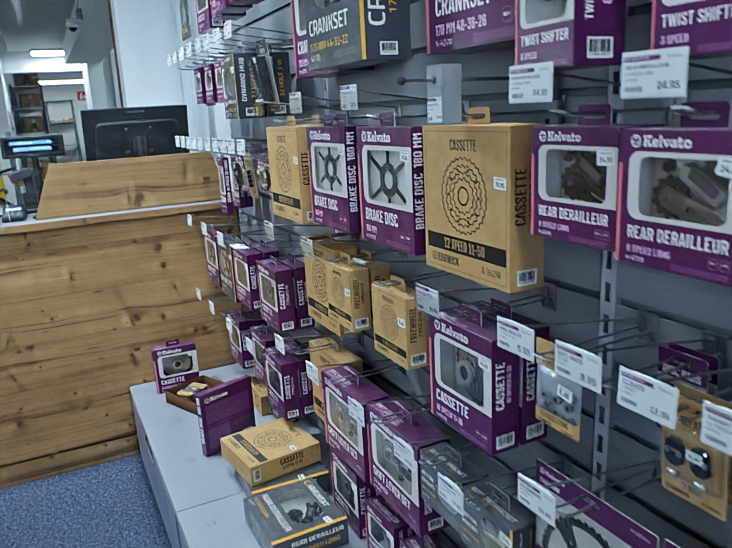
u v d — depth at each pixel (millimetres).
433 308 947
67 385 2548
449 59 1213
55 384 2527
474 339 961
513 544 978
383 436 1460
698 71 764
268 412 2343
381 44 1098
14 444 2500
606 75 889
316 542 1573
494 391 945
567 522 895
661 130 598
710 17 556
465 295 1291
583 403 1034
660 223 616
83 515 2329
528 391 977
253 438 1933
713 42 558
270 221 2353
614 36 680
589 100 924
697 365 762
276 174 1637
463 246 962
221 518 1749
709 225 619
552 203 780
